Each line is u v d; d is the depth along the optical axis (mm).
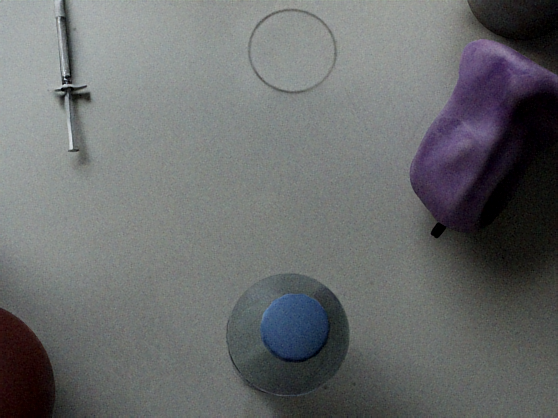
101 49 701
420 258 687
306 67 707
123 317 670
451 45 715
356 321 678
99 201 682
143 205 684
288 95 703
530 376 677
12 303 668
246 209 687
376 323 678
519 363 679
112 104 695
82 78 697
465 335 680
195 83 700
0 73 694
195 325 671
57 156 686
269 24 711
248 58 706
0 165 683
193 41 706
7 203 679
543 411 674
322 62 708
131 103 696
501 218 695
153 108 696
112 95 696
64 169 685
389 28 715
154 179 687
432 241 690
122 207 683
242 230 684
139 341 668
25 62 697
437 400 671
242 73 704
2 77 694
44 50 699
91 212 681
